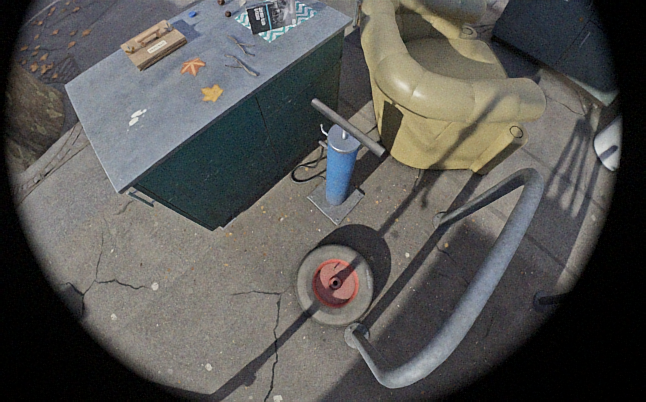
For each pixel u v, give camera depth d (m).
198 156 0.860
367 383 0.991
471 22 1.379
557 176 1.454
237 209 1.338
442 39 1.486
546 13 1.627
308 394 0.974
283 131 1.191
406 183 1.481
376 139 1.638
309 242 1.331
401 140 1.327
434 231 1.335
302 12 1.046
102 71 0.920
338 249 1.229
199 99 0.828
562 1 1.494
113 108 0.822
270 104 0.985
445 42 1.463
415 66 0.962
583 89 1.752
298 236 1.348
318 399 0.961
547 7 1.598
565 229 1.283
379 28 1.077
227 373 1.021
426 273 1.229
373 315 1.144
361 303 1.101
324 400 0.958
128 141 0.753
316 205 1.420
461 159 1.398
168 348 1.069
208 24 1.034
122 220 1.402
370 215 1.394
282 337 1.106
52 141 1.684
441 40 1.478
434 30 1.478
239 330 1.122
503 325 1.069
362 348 0.808
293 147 1.382
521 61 1.973
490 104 0.924
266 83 0.870
